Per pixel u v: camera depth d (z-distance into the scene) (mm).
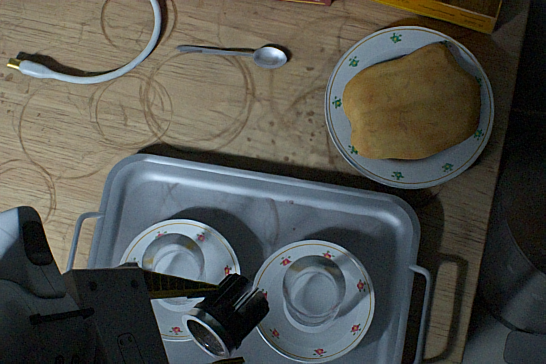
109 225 1318
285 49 1375
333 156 1346
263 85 1365
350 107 1335
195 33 1380
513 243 1732
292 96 1362
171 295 1038
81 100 1362
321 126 1354
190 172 1328
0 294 834
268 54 1372
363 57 1357
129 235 1324
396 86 1334
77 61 1373
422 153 1326
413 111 1328
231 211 1330
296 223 1326
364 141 1324
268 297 1291
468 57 1354
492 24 1354
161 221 1327
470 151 1329
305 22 1383
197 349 1294
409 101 1333
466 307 1306
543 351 1992
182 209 1330
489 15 1383
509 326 2028
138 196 1334
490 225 1857
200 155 1346
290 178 1319
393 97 1332
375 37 1360
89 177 1341
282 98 1362
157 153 1347
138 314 952
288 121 1352
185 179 1335
